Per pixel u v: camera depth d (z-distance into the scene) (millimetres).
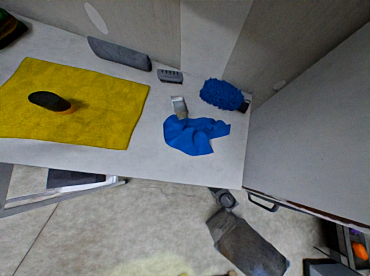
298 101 318
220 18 271
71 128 279
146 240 933
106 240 868
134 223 943
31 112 266
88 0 274
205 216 1108
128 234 913
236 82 451
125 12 286
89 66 338
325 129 232
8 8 315
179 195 1097
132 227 932
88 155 276
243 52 338
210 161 359
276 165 323
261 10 248
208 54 358
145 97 354
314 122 257
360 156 174
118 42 363
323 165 216
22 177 840
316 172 224
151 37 334
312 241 1354
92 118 298
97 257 829
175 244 979
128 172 289
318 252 1334
